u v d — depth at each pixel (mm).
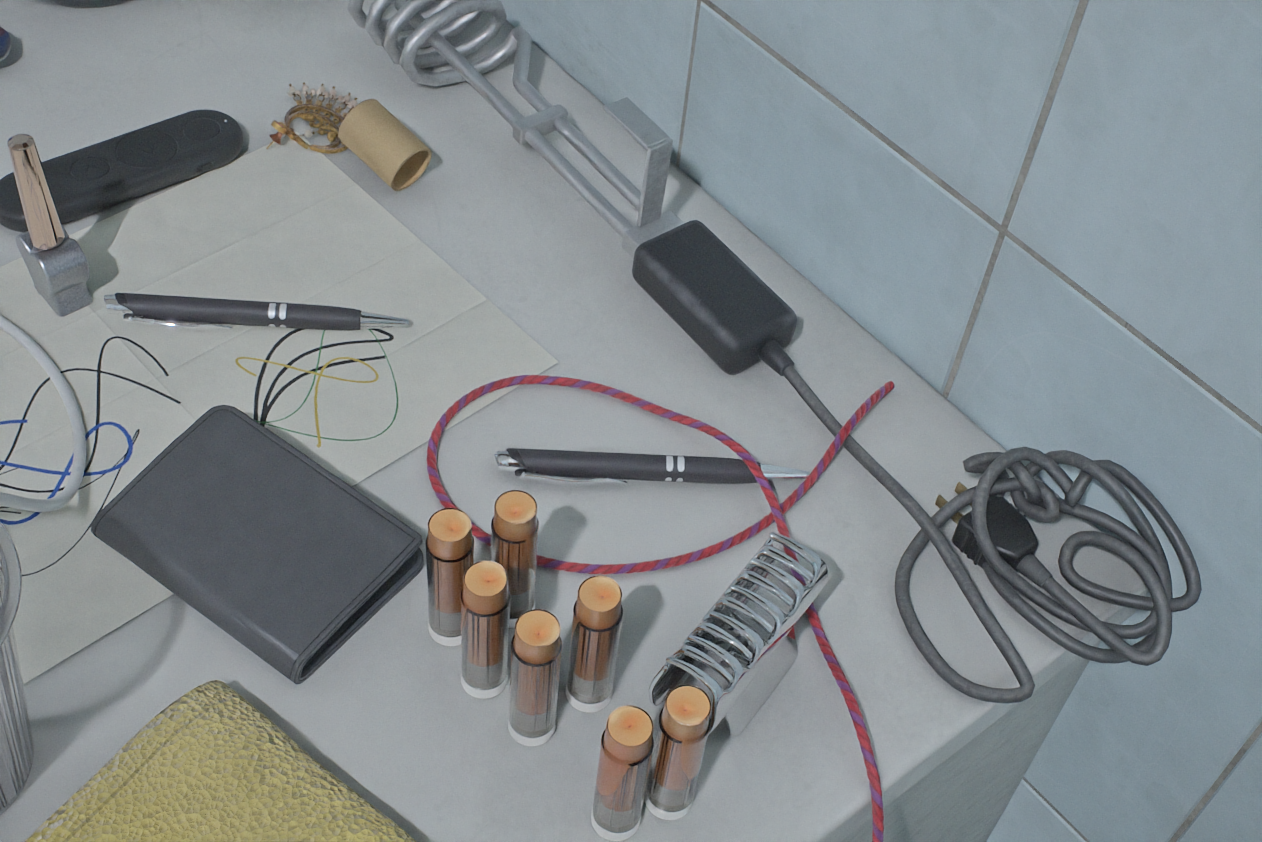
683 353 733
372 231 767
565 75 863
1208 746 696
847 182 721
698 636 592
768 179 768
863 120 694
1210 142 551
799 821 581
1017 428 703
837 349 743
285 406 689
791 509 677
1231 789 697
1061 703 756
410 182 792
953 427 717
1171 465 637
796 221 765
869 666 628
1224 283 574
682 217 795
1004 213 650
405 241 764
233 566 611
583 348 729
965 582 637
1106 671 730
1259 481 603
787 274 774
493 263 761
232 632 603
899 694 621
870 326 755
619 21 809
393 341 720
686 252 739
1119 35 562
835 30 681
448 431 689
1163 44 548
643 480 681
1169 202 578
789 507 674
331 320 713
